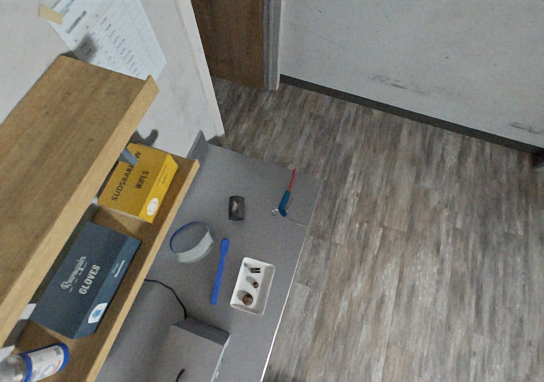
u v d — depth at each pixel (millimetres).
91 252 557
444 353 1662
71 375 537
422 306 1760
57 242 341
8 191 362
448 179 2091
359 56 1917
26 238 339
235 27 1871
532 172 2113
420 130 2253
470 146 2198
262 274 995
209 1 1755
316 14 1747
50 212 351
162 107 798
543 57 1508
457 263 1860
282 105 2342
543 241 1915
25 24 392
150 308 953
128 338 919
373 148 2190
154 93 434
